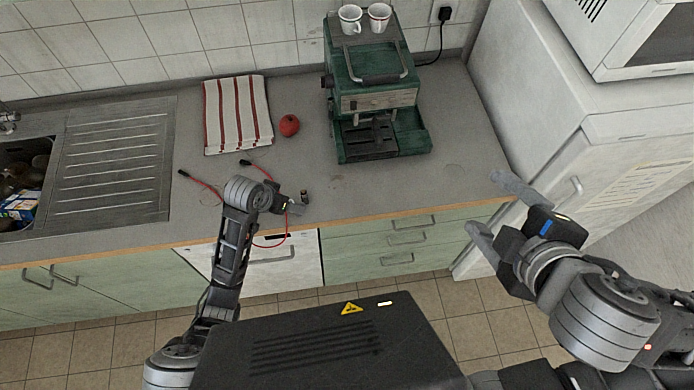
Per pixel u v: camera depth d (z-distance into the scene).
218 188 1.131
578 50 0.907
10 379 1.701
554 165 0.979
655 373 0.449
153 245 1.049
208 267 1.325
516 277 0.418
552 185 1.007
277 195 0.863
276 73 1.332
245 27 1.161
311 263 1.449
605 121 0.831
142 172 1.159
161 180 1.142
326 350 0.286
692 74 0.900
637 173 1.015
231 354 0.298
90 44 1.128
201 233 1.062
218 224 1.075
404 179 1.140
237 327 0.336
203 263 1.283
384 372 0.254
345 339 0.296
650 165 0.981
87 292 1.379
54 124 1.250
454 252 1.604
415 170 1.155
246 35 1.187
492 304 1.851
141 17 1.079
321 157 1.180
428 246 1.480
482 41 1.262
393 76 0.885
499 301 1.858
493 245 0.443
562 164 0.947
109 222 1.077
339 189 1.126
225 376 0.273
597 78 0.860
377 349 0.278
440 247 1.514
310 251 1.331
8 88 1.217
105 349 1.765
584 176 0.981
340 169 1.159
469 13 1.234
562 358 1.729
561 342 0.322
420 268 1.747
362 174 1.150
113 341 1.782
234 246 0.797
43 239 1.057
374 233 1.272
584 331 0.307
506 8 1.095
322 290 1.893
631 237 1.566
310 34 1.219
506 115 1.179
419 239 1.392
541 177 1.042
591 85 0.882
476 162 1.167
